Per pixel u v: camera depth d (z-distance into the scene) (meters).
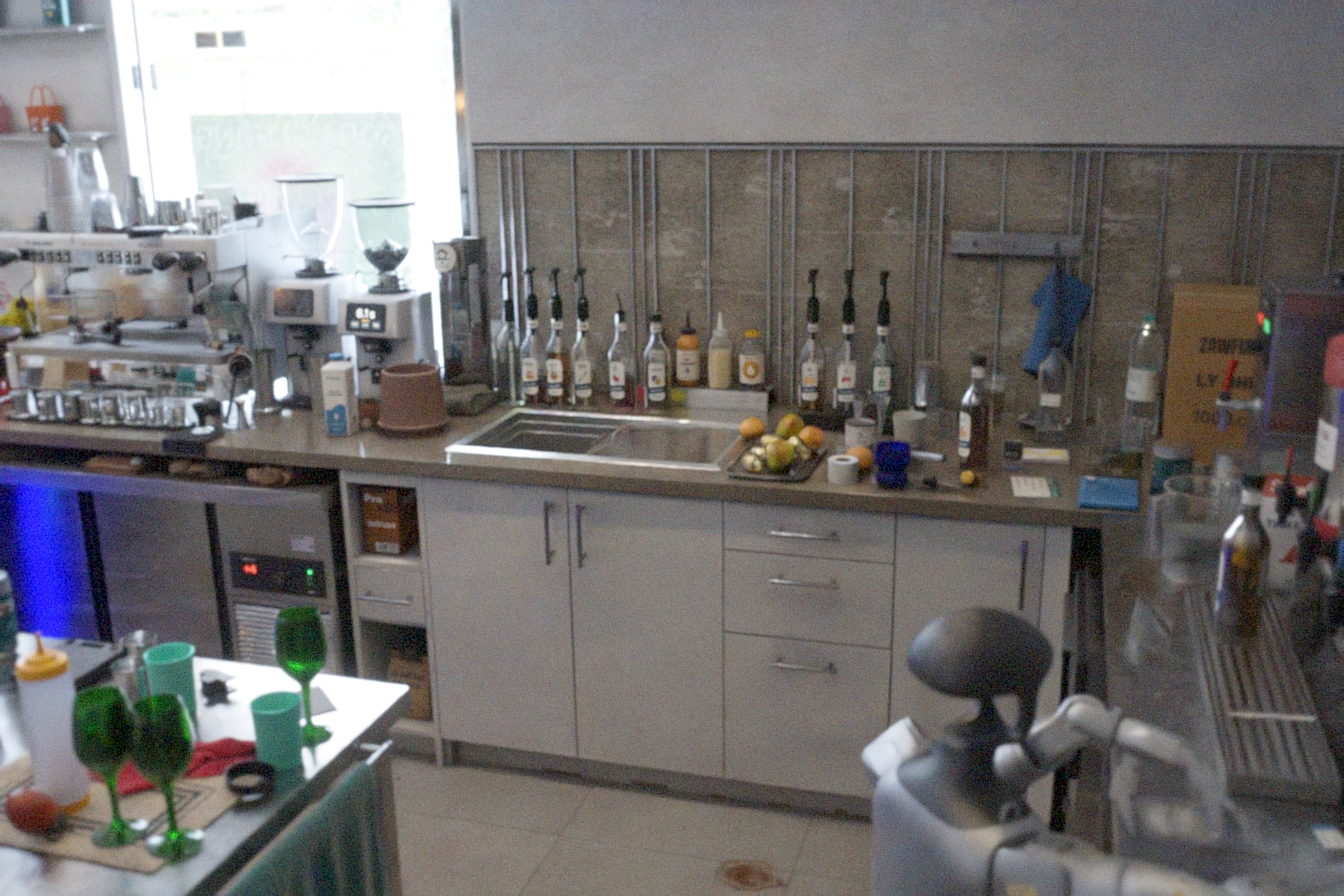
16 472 3.714
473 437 3.557
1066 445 3.413
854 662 3.186
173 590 3.697
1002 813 1.285
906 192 3.645
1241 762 1.779
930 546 3.052
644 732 3.410
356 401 3.634
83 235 3.802
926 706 3.161
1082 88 3.433
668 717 3.377
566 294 4.020
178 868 1.657
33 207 4.519
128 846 1.699
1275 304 2.463
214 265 3.693
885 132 3.610
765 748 3.319
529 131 3.907
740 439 3.489
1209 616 2.322
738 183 3.775
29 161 4.473
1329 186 3.330
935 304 3.704
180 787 1.843
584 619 3.372
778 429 3.397
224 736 1.996
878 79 3.578
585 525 3.299
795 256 3.783
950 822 1.297
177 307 3.943
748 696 3.294
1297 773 1.754
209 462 3.628
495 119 3.928
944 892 1.296
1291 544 2.412
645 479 3.195
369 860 1.935
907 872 1.356
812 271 3.636
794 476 3.176
